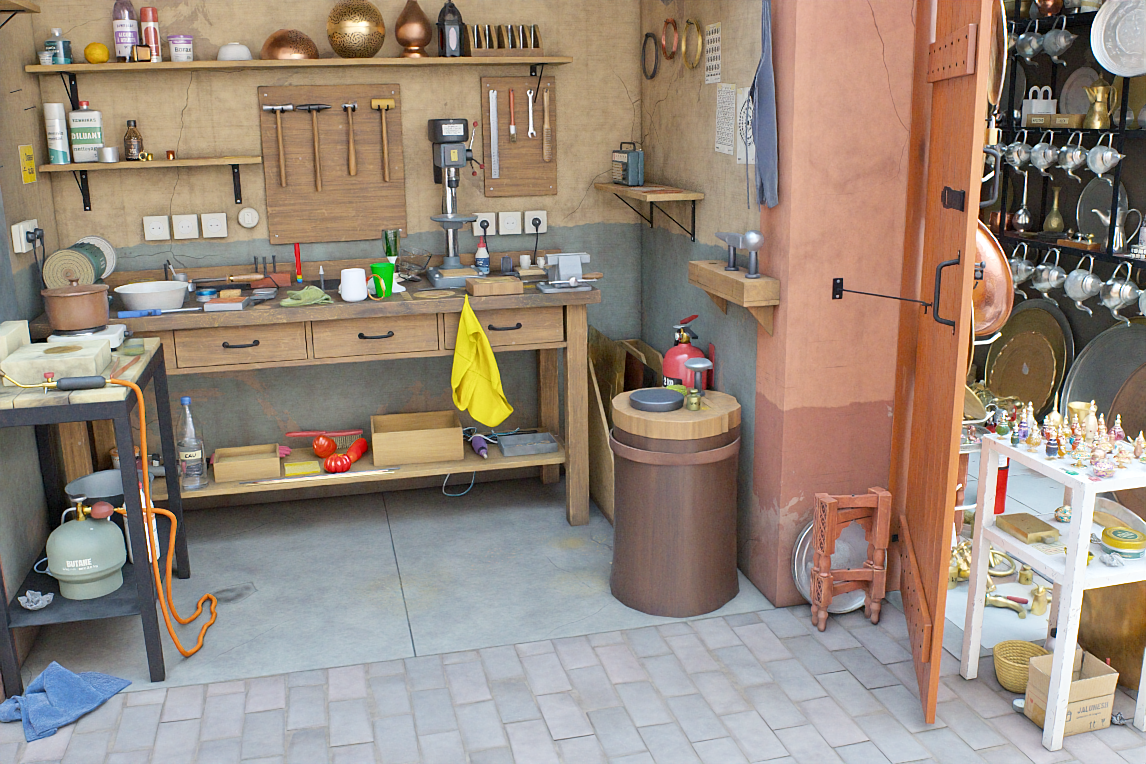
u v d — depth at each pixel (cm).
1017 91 480.4
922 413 279.2
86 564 273.1
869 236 288.7
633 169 375.5
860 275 291.0
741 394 325.2
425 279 382.3
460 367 343.3
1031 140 475.9
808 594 305.9
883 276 292.8
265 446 373.0
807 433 299.2
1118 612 256.3
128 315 318.8
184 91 360.7
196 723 255.0
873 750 239.9
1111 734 242.8
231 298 334.9
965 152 220.2
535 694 267.3
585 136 398.5
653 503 300.8
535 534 369.2
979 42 206.3
